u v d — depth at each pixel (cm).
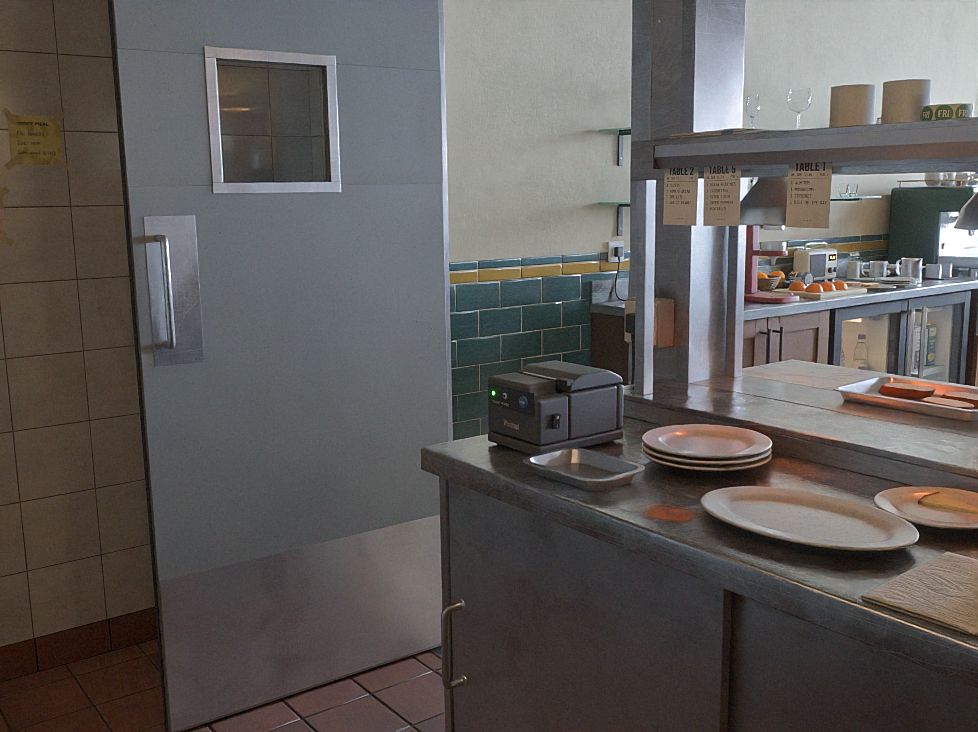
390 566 278.0
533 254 372.2
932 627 95.0
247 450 248.0
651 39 192.6
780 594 108.2
